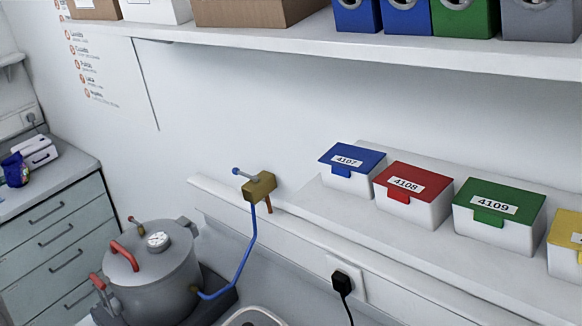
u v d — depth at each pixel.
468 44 0.427
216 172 1.339
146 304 1.054
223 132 1.233
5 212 1.844
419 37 0.473
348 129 0.896
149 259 1.086
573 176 0.624
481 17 0.423
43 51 2.116
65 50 1.898
